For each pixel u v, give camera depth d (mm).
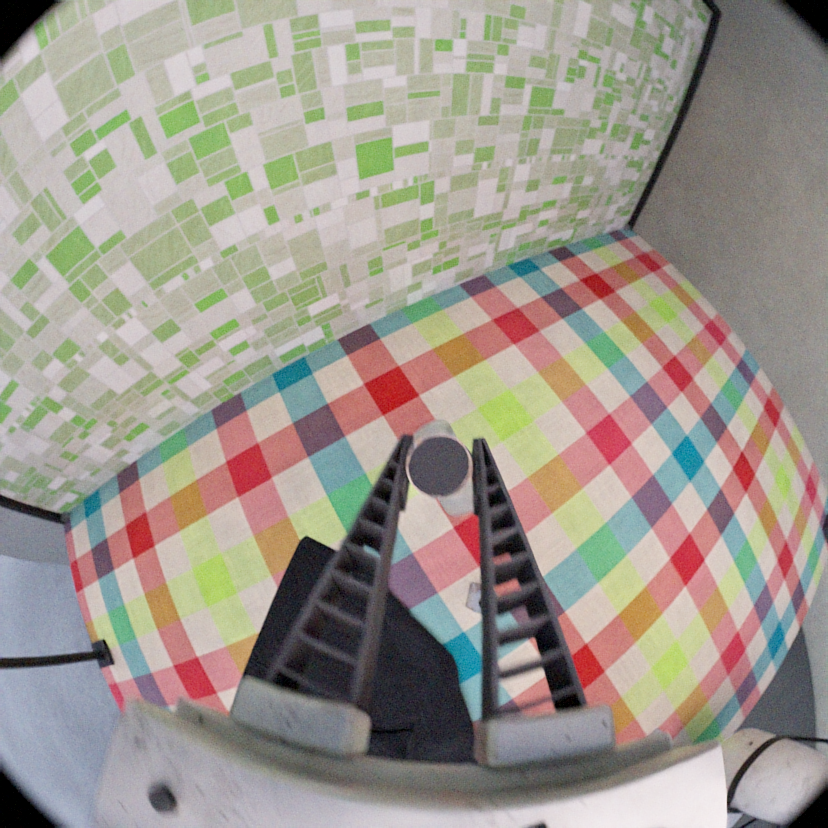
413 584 444
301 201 345
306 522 480
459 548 466
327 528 477
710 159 707
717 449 524
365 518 100
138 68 92
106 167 154
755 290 856
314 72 203
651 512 479
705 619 382
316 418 553
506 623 417
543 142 427
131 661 338
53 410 293
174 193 234
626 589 427
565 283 698
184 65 122
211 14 87
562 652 57
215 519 474
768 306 825
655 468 512
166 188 223
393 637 402
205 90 160
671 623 391
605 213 716
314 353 608
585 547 461
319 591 73
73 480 409
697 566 429
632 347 625
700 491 489
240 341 479
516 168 463
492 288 681
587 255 751
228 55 139
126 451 476
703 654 351
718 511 469
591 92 341
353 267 493
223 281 373
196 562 441
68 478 396
